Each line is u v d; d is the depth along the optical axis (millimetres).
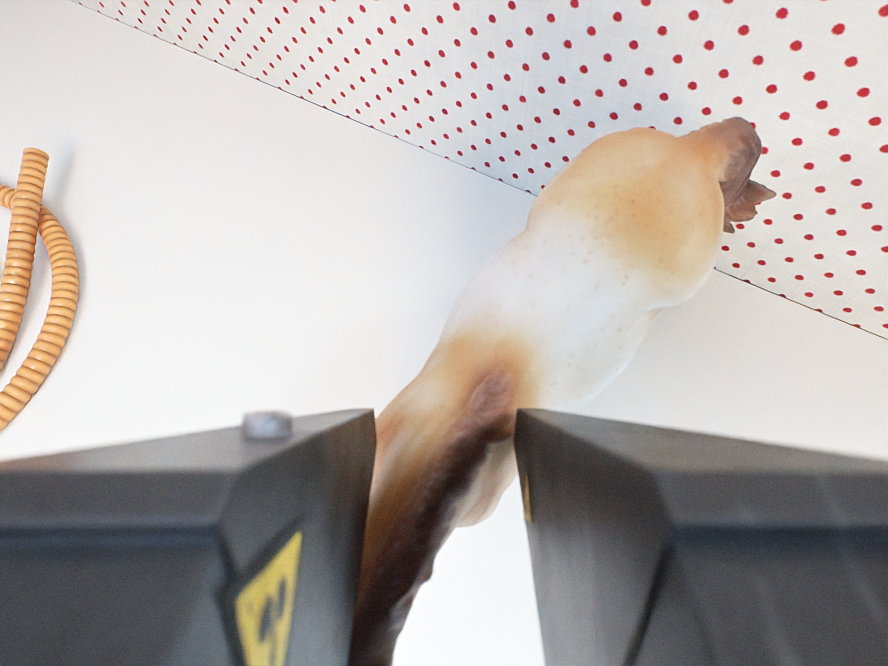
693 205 152
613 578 58
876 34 225
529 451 115
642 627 50
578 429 81
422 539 117
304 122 440
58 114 454
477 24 313
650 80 288
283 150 429
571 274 148
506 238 386
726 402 331
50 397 351
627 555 53
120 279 386
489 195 402
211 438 70
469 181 408
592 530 66
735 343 346
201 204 410
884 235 291
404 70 370
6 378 358
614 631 57
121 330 369
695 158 160
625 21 270
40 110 457
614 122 319
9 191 404
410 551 114
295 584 63
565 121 335
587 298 148
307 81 431
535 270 151
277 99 451
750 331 349
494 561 300
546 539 96
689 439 69
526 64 318
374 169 417
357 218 399
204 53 472
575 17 281
